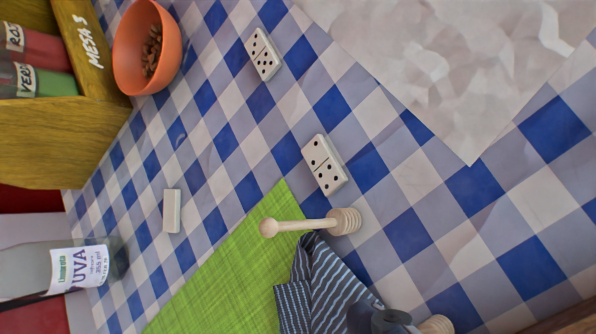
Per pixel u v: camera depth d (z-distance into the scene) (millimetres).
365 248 340
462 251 294
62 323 821
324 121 370
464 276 292
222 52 454
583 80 255
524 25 276
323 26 375
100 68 558
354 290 330
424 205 312
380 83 339
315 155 364
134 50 522
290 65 396
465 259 293
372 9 346
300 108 387
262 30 417
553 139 264
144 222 527
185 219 479
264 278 400
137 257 533
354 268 345
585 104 254
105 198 587
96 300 589
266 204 403
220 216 444
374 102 341
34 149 521
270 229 260
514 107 278
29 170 544
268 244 399
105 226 584
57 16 567
